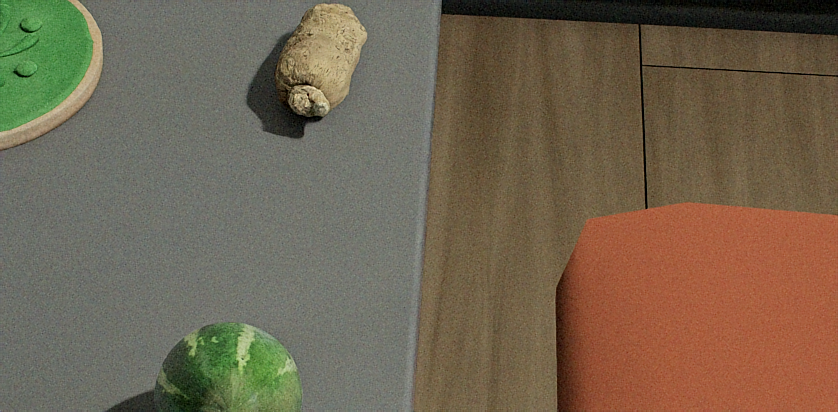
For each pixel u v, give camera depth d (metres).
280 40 0.745
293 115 0.717
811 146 1.817
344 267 0.667
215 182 0.693
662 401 1.002
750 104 1.855
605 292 1.045
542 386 1.615
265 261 0.668
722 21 1.933
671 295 1.042
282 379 0.567
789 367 1.018
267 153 0.704
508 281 1.694
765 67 1.891
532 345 1.645
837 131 1.832
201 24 0.751
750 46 1.912
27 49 0.726
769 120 1.840
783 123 1.838
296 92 0.702
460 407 1.598
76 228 0.676
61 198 0.686
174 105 0.720
